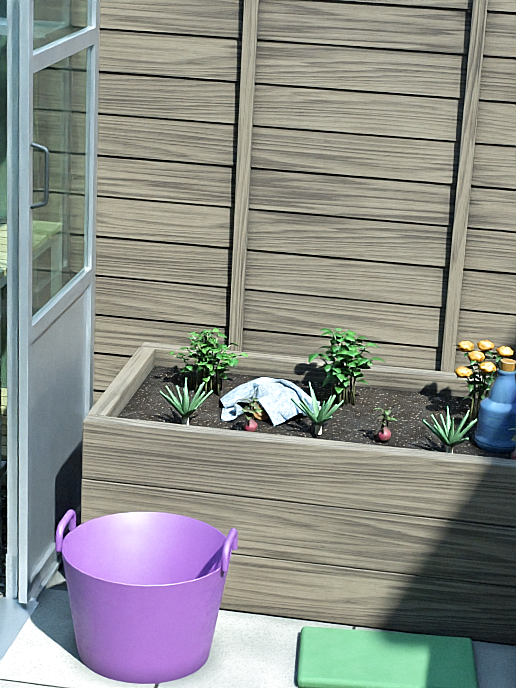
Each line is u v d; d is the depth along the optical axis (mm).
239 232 4292
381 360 4052
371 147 4186
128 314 4436
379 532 3738
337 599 3809
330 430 3931
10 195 3553
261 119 4209
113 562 3752
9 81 3474
